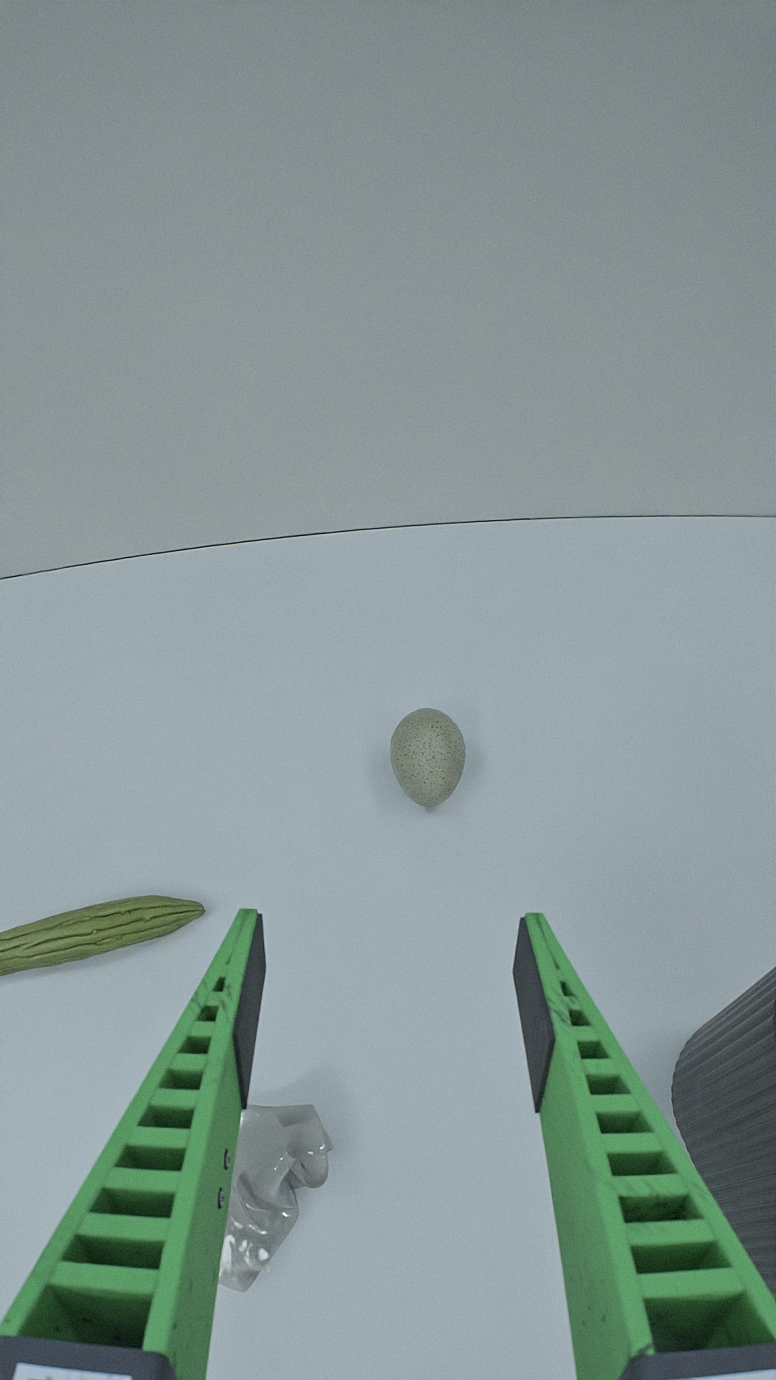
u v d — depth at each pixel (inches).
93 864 25.95
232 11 14.32
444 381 25.14
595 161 18.21
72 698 28.63
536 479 29.17
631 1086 5.18
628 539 30.38
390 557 30.43
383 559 30.40
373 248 20.70
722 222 19.65
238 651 28.97
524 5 14.37
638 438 27.40
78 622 30.07
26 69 14.88
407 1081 22.80
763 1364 3.50
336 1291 20.68
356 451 27.66
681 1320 4.06
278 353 23.80
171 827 26.31
